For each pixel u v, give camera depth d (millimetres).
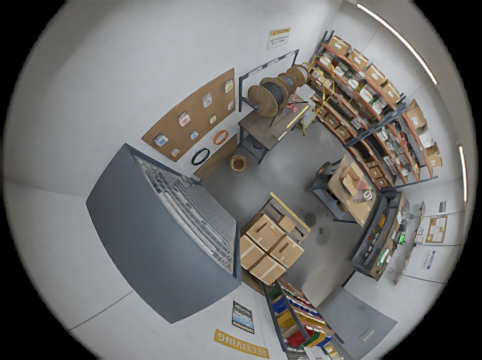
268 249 1809
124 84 430
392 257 1167
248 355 298
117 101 460
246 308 960
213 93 1008
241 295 1187
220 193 2496
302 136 2814
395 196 2079
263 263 1747
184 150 1313
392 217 1893
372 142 2061
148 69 479
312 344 448
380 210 2132
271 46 980
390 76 1001
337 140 2817
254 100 1371
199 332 401
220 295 441
